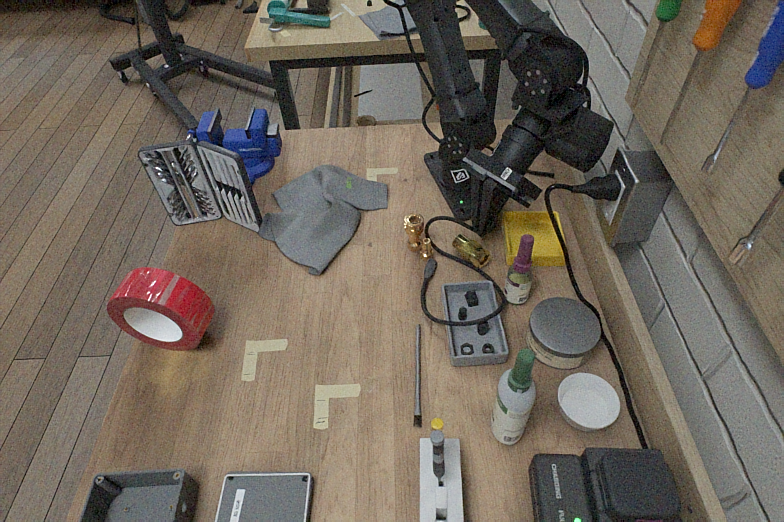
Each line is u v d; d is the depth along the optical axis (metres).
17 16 3.784
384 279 0.783
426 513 0.518
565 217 0.855
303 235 0.832
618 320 0.669
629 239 0.675
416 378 0.663
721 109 0.459
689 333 0.589
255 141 0.909
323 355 0.698
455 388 0.657
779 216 0.394
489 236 0.834
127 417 0.650
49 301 1.947
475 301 0.728
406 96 2.400
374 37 1.327
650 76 0.584
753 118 0.418
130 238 2.157
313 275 0.795
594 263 0.745
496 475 0.583
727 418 0.525
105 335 1.830
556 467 0.537
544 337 0.652
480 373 0.670
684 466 0.522
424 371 0.675
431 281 0.776
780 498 0.454
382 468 0.594
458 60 0.758
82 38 3.483
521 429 0.575
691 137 0.508
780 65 0.386
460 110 0.776
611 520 0.485
